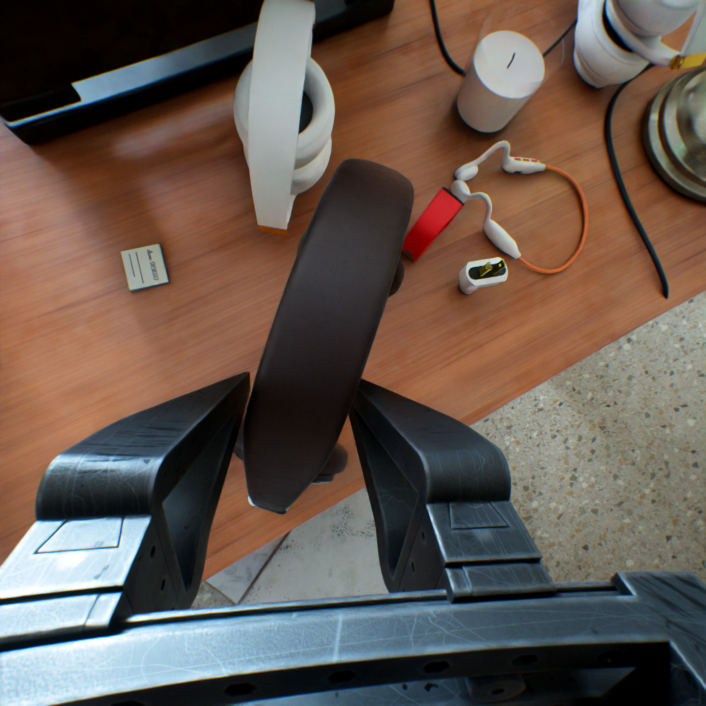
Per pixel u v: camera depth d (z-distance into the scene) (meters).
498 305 0.336
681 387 1.199
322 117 0.255
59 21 0.236
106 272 0.296
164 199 0.311
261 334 0.304
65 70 0.265
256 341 0.302
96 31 0.251
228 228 0.315
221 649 0.051
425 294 0.328
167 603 0.076
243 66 0.333
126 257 0.295
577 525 1.082
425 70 0.366
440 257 0.336
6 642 0.050
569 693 0.070
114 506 0.064
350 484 0.294
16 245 0.290
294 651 0.051
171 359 0.291
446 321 0.327
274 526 0.282
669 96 0.373
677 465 1.153
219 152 0.325
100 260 0.297
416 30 0.372
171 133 0.322
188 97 0.329
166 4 0.256
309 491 0.289
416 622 0.056
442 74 0.368
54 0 0.225
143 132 0.318
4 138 0.302
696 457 1.165
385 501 0.105
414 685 0.068
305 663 0.050
